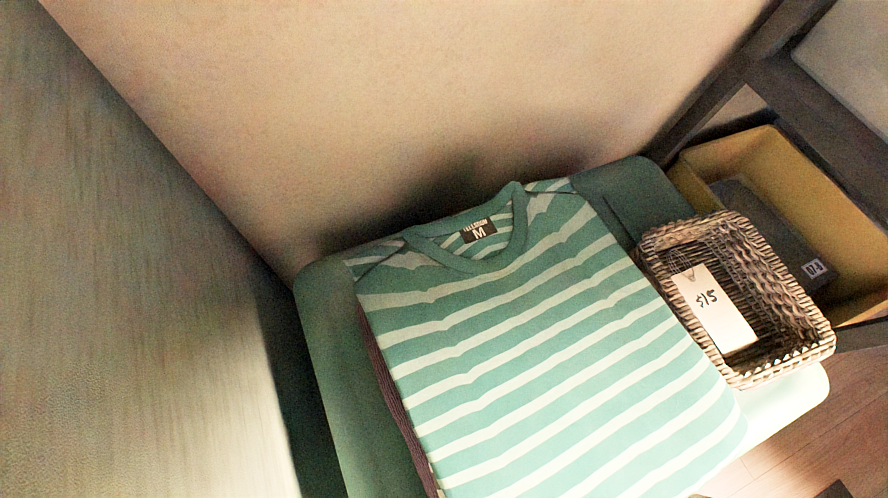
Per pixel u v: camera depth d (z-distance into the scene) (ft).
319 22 0.920
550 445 0.895
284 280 2.026
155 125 0.982
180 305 0.835
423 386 0.920
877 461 3.623
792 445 3.614
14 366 0.419
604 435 0.923
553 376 0.977
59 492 0.422
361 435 1.237
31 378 0.434
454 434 0.871
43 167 0.562
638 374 0.993
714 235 1.651
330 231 1.779
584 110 1.742
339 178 1.466
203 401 0.797
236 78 0.959
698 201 2.280
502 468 0.846
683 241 1.667
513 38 1.205
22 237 0.485
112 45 0.792
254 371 1.155
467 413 0.898
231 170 1.216
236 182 1.270
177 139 1.043
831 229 2.358
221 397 0.884
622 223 1.740
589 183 1.823
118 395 0.560
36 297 0.476
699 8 1.439
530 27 1.193
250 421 1.002
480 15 1.083
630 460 0.900
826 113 1.525
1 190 0.477
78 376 0.500
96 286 0.591
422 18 1.019
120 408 0.556
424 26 1.043
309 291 1.442
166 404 0.668
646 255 1.418
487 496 0.815
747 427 0.953
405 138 1.416
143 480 0.553
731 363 1.448
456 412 0.897
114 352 0.582
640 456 0.906
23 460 0.395
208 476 0.723
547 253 1.149
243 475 0.864
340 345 1.374
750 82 1.700
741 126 2.785
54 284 0.511
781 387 1.459
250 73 0.963
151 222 0.829
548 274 1.116
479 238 1.159
